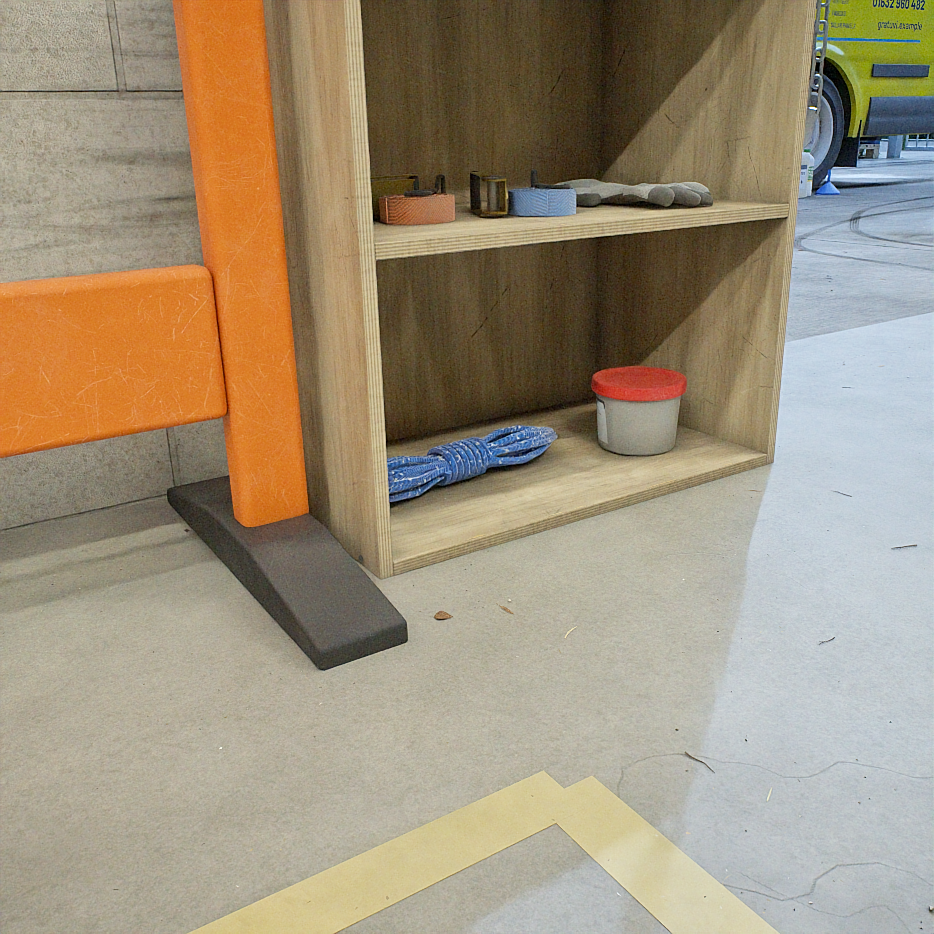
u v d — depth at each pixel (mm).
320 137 807
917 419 1322
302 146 842
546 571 901
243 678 737
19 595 883
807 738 647
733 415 1192
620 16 1218
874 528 975
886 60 5485
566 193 979
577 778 614
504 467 1137
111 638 802
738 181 1110
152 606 855
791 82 1021
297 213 883
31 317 743
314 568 832
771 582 867
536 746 647
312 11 771
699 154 1152
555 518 994
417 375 1244
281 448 889
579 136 1279
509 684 720
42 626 825
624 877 531
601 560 920
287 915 512
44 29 914
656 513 1028
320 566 836
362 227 783
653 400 1124
